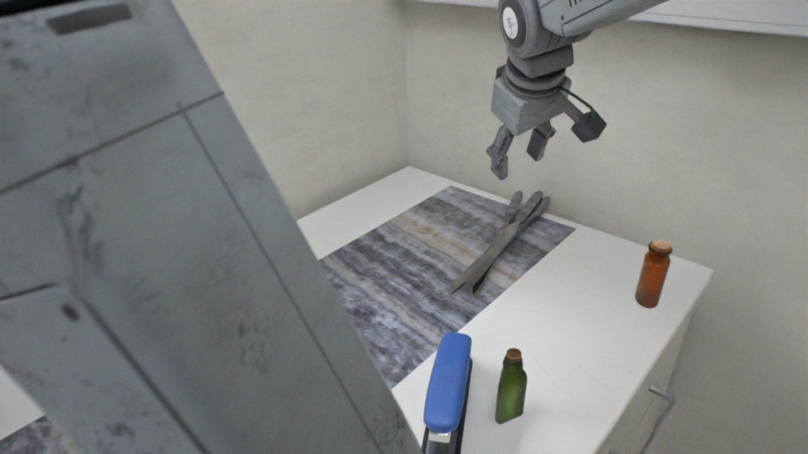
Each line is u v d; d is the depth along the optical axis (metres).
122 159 0.102
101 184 0.098
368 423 0.155
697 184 0.750
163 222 0.108
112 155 0.101
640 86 0.747
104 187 0.098
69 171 0.093
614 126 0.796
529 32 0.481
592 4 0.395
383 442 0.160
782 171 0.673
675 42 0.695
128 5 0.109
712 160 0.724
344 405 0.147
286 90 0.835
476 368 0.592
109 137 0.101
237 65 0.757
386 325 0.657
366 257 0.789
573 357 0.602
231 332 0.117
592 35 0.763
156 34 0.114
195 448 0.118
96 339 0.107
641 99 0.754
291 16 0.797
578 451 0.498
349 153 0.989
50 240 0.096
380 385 0.164
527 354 0.608
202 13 0.695
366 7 0.901
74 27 0.097
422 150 1.090
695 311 0.831
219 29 0.720
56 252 0.097
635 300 0.687
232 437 0.114
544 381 0.573
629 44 0.734
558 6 0.437
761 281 0.746
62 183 0.092
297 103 0.860
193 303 0.110
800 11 0.562
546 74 0.539
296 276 0.140
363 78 0.951
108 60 0.101
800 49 0.611
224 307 0.117
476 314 0.670
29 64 0.090
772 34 0.622
